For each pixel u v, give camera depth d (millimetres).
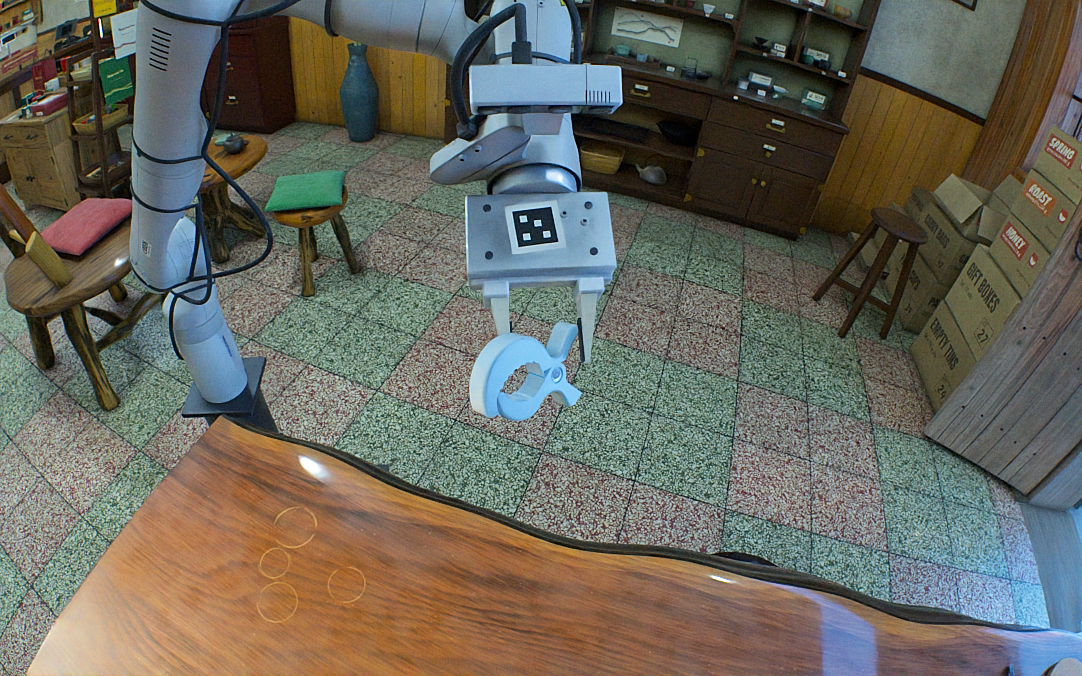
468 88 2746
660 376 1887
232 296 1928
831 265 2756
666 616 506
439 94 3186
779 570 606
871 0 2038
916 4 2071
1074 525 1462
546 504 1434
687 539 1392
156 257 549
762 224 2902
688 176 2804
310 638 437
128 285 1895
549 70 273
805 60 2347
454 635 467
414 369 1763
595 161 2967
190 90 376
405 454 1497
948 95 2324
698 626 500
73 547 1028
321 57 3157
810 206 2683
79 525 1083
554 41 385
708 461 1613
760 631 497
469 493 1429
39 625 817
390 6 362
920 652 471
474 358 1840
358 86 2971
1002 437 1543
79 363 1522
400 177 2886
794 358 2065
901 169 2702
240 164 1916
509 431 1616
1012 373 1426
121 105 2049
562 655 465
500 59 379
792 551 1382
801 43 2254
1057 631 463
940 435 1719
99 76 1766
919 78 2332
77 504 1128
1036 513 1507
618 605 512
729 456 1637
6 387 1345
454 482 1449
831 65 2454
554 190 369
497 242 357
